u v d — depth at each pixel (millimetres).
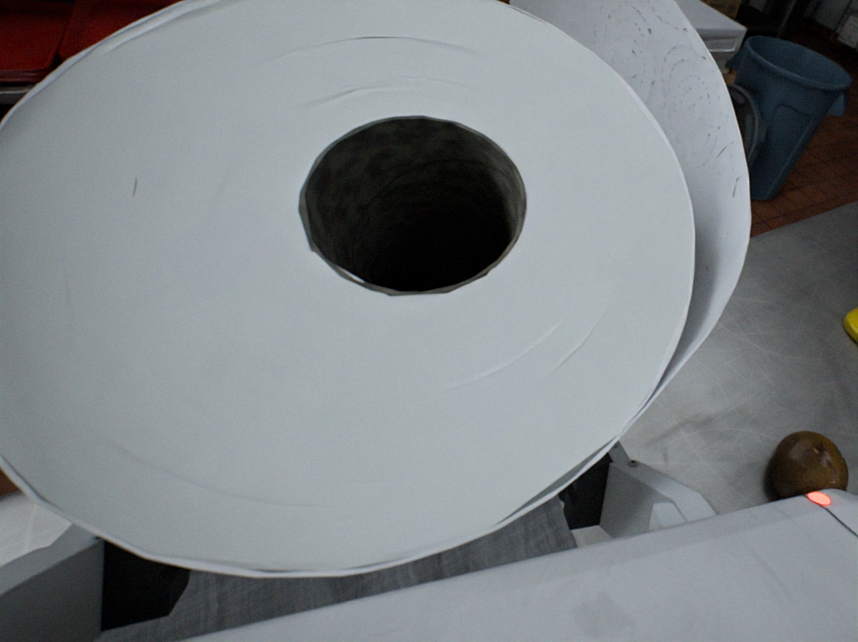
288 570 61
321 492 65
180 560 57
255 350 69
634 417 85
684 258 103
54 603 65
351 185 98
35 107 71
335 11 97
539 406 80
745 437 366
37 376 59
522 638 56
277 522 62
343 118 88
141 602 73
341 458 67
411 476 69
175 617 217
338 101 89
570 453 78
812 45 5213
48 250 65
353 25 97
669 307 97
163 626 214
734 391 396
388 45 98
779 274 533
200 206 74
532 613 60
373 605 58
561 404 81
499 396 78
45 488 56
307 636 53
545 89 109
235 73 84
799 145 2102
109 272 66
